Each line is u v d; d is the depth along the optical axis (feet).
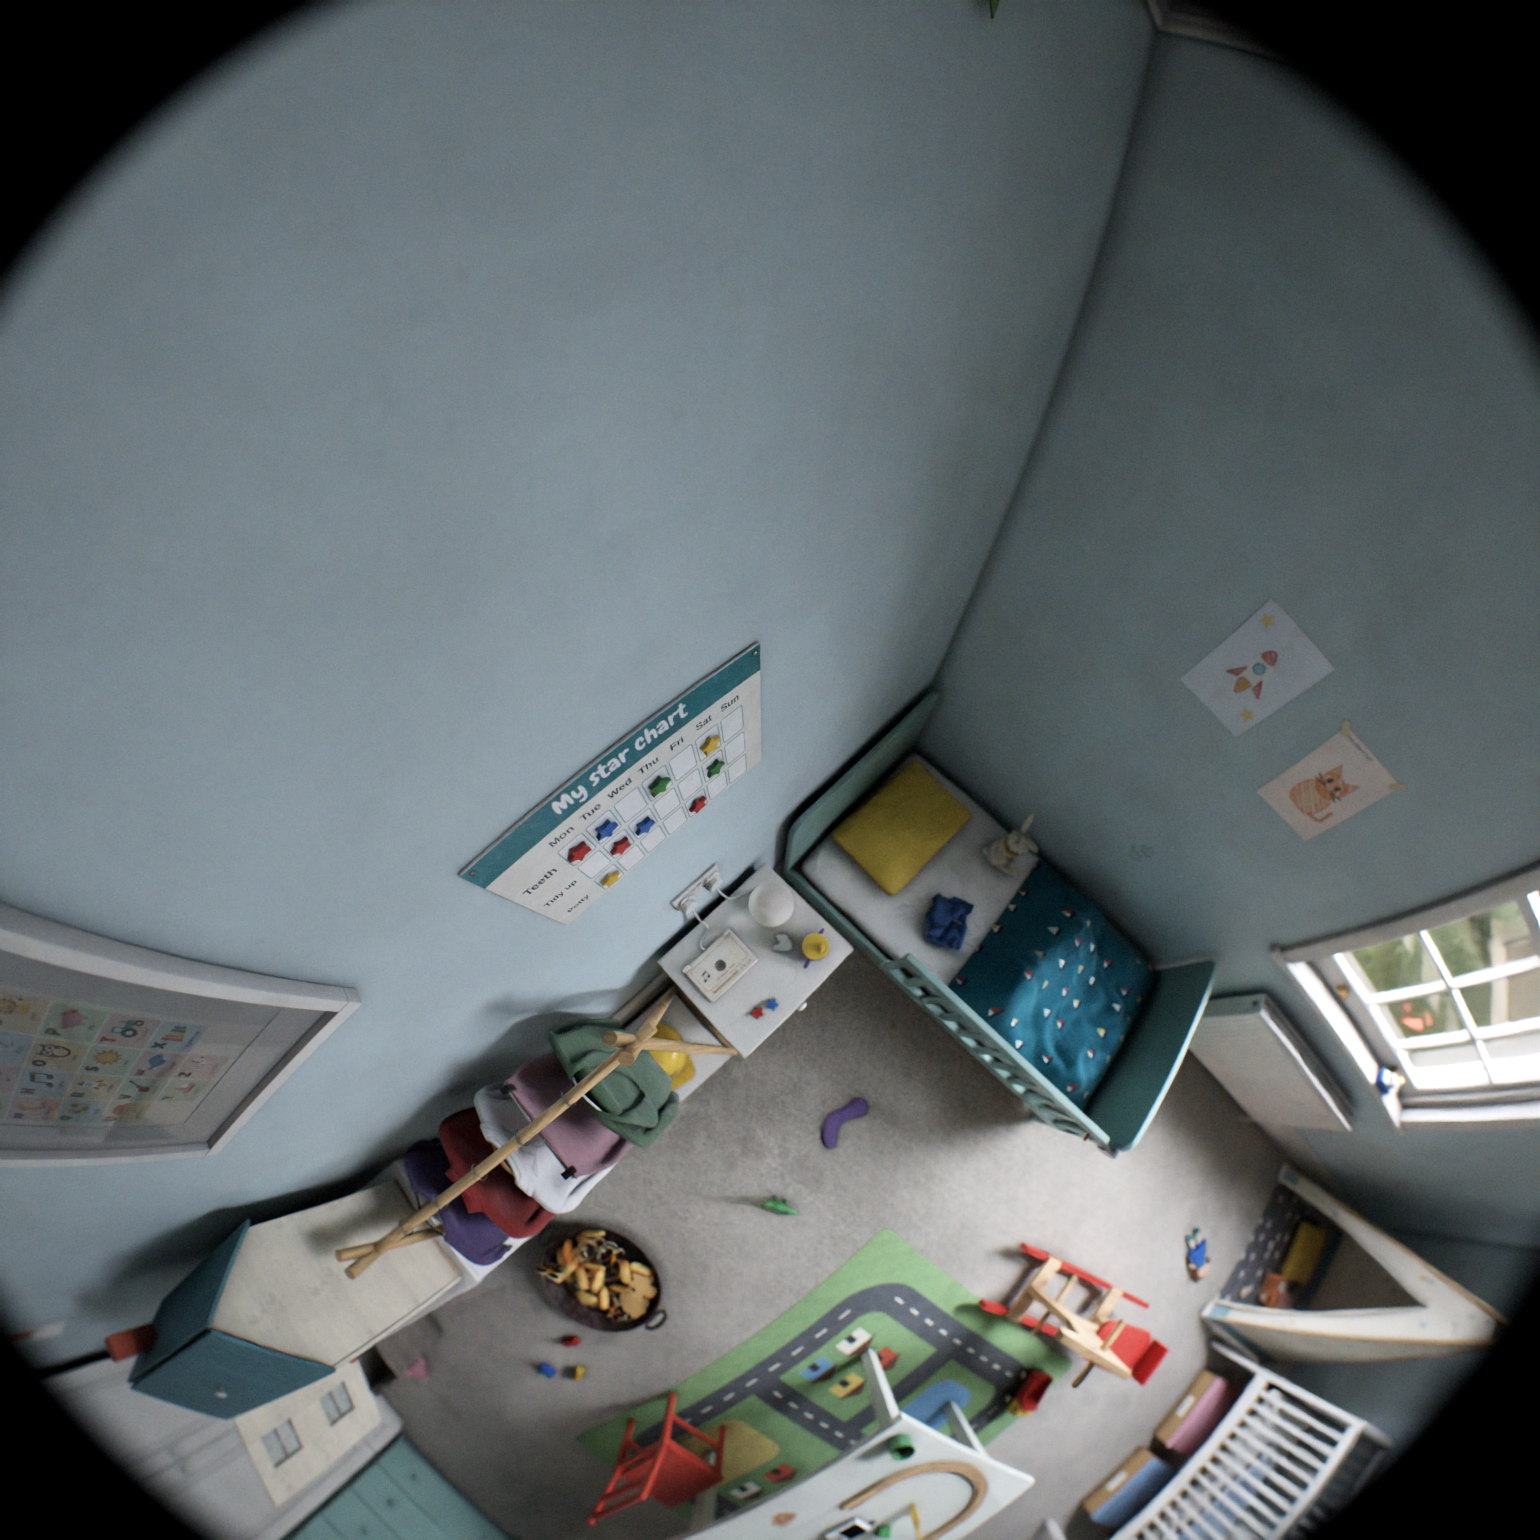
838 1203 4.083
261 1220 1.420
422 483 0.585
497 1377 2.687
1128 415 1.673
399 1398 2.130
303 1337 0.754
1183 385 1.290
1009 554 3.083
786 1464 2.187
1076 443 2.062
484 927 1.700
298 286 0.206
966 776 5.437
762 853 4.382
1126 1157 3.907
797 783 3.620
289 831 0.774
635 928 3.148
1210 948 3.514
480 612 0.870
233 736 0.559
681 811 2.345
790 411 1.030
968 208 0.648
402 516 0.600
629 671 1.385
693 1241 3.894
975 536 2.717
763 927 4.049
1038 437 2.226
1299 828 2.147
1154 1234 3.275
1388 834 1.444
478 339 0.459
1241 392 1.058
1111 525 2.275
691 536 1.163
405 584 0.693
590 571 1.016
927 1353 2.985
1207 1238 3.006
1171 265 0.820
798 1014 5.145
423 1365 2.519
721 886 4.105
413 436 0.513
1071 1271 3.186
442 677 0.901
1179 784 3.020
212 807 0.577
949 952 4.509
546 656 1.101
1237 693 2.182
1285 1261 2.240
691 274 0.571
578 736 1.414
